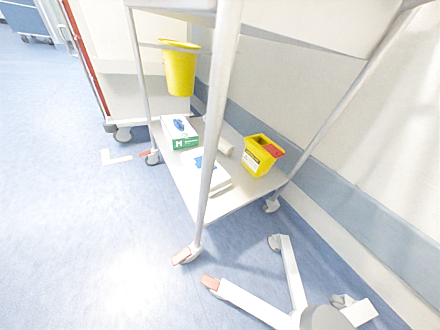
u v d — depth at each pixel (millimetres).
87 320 428
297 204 710
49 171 767
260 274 586
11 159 782
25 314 417
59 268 500
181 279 533
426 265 387
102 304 456
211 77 151
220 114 175
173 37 749
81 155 883
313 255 675
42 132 972
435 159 347
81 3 542
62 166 803
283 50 580
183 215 713
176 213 715
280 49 589
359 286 562
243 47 744
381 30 287
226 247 639
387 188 429
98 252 550
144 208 706
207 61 1048
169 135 602
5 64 1692
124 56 697
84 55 644
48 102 1253
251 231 711
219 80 148
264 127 731
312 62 508
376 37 293
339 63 449
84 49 633
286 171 687
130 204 709
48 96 1326
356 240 533
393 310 491
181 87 752
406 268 421
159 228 650
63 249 539
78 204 668
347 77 441
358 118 444
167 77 738
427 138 349
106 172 823
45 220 599
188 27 774
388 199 434
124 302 467
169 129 629
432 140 344
